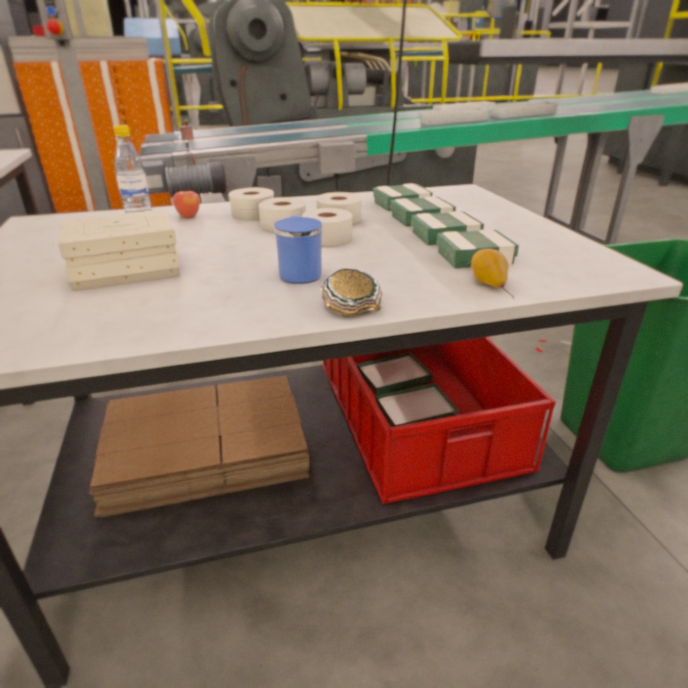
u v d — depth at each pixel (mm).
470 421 1106
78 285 915
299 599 1245
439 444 1128
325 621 1197
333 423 1429
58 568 1036
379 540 1392
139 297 892
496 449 1185
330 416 1456
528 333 2384
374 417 1129
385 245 1118
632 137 2402
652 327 1344
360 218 1264
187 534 1106
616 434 1554
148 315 832
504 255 1001
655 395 1429
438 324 835
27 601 950
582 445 1157
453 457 1161
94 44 2856
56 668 1044
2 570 887
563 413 1800
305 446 1208
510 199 4446
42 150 3007
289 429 1262
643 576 1294
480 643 1151
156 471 1140
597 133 2658
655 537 1396
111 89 2950
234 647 1146
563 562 1330
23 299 887
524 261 1032
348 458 1307
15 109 3016
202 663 1117
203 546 1080
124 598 1249
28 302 877
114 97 2971
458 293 900
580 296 887
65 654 1134
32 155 3141
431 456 1140
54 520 1141
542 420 1178
